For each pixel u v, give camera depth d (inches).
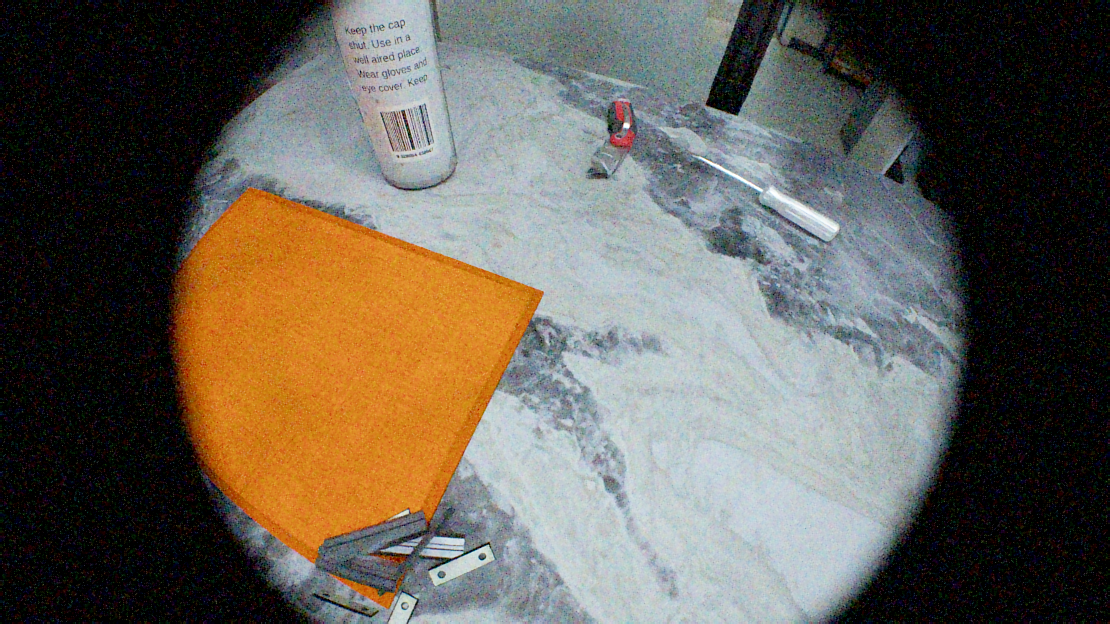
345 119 16.22
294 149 14.85
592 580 7.84
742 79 20.98
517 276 12.10
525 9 32.33
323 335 10.23
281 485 8.02
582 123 17.19
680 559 8.19
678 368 10.83
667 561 8.15
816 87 98.47
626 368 10.69
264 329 10.13
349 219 12.83
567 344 10.93
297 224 12.36
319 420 8.97
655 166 15.88
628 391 10.32
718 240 13.80
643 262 12.88
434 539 7.81
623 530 8.46
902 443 10.04
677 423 9.95
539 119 17.08
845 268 13.76
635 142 16.73
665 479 9.16
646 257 13.02
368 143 15.27
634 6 37.15
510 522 8.35
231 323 10.10
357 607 6.79
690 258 13.18
